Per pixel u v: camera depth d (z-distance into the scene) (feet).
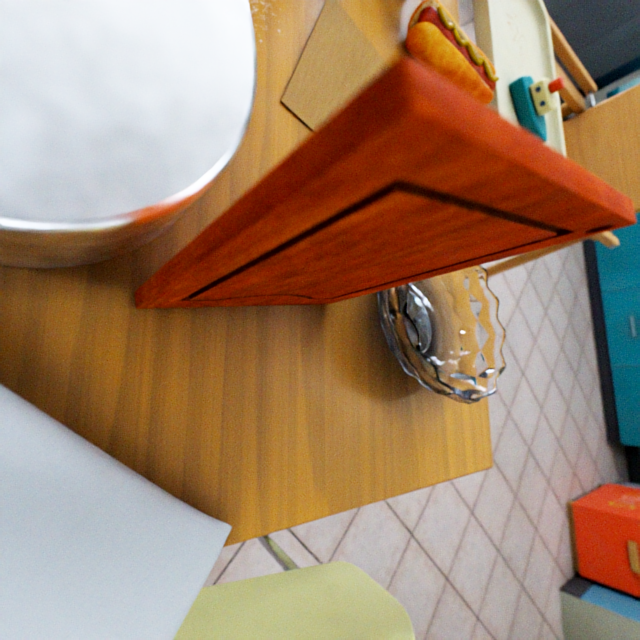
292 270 0.534
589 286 10.187
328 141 0.241
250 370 0.846
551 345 8.092
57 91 0.435
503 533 5.888
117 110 0.474
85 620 0.513
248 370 0.843
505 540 5.897
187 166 0.529
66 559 0.498
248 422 0.826
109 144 0.468
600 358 9.827
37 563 0.475
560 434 7.768
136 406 0.691
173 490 0.711
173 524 0.603
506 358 6.721
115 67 0.473
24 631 0.458
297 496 0.879
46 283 0.630
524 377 7.072
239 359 0.832
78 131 0.448
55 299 0.635
